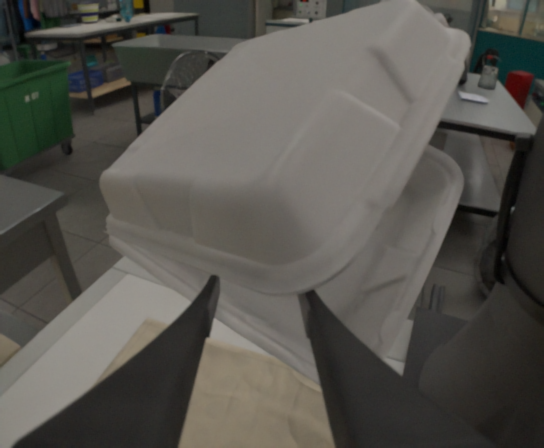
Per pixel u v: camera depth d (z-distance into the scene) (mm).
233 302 308
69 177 2901
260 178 159
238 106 228
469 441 74
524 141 277
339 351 115
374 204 167
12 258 844
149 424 79
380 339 276
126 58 3020
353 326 313
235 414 463
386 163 176
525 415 326
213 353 540
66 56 7464
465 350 403
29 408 447
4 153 2523
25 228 821
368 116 181
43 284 1898
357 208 166
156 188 216
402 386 96
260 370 519
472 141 3208
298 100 193
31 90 2595
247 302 326
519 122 2115
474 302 1898
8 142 2532
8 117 2474
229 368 520
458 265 2151
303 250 160
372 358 110
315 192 162
